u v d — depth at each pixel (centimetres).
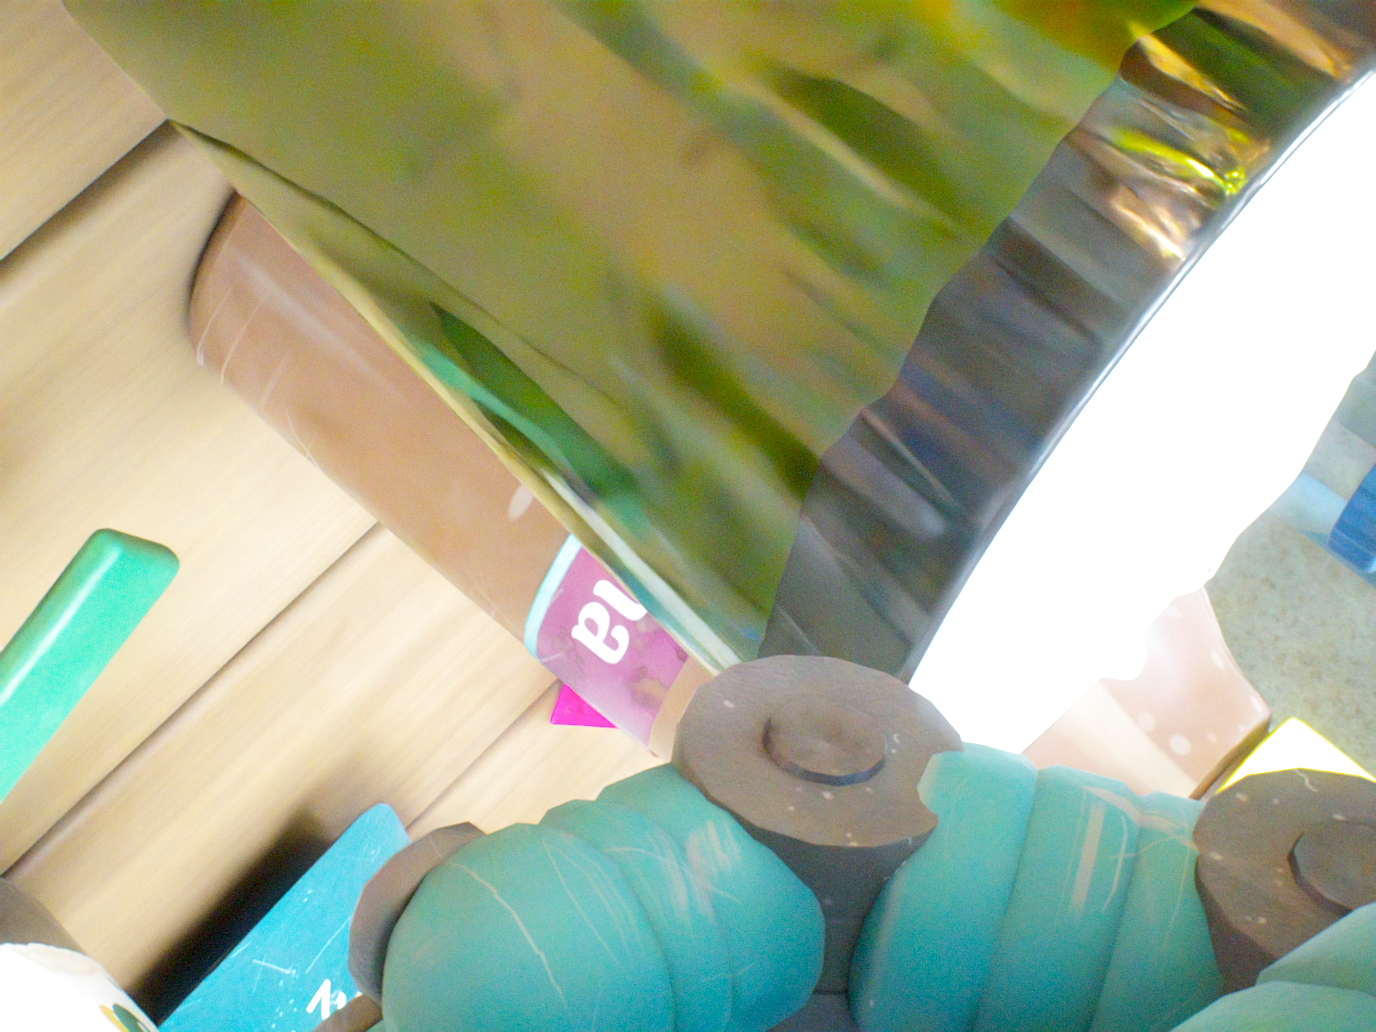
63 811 35.5
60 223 26.6
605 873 9.7
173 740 36.9
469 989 9.4
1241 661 88.6
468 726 46.7
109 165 26.2
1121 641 19.8
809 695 10.9
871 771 10.4
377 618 39.9
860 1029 10.6
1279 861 10.1
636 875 9.8
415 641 41.8
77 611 25.0
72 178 25.8
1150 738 23.7
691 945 9.7
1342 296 18.0
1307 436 21.6
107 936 39.7
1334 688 87.8
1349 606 89.2
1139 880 10.0
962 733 18.0
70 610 25.0
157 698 35.5
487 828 51.9
